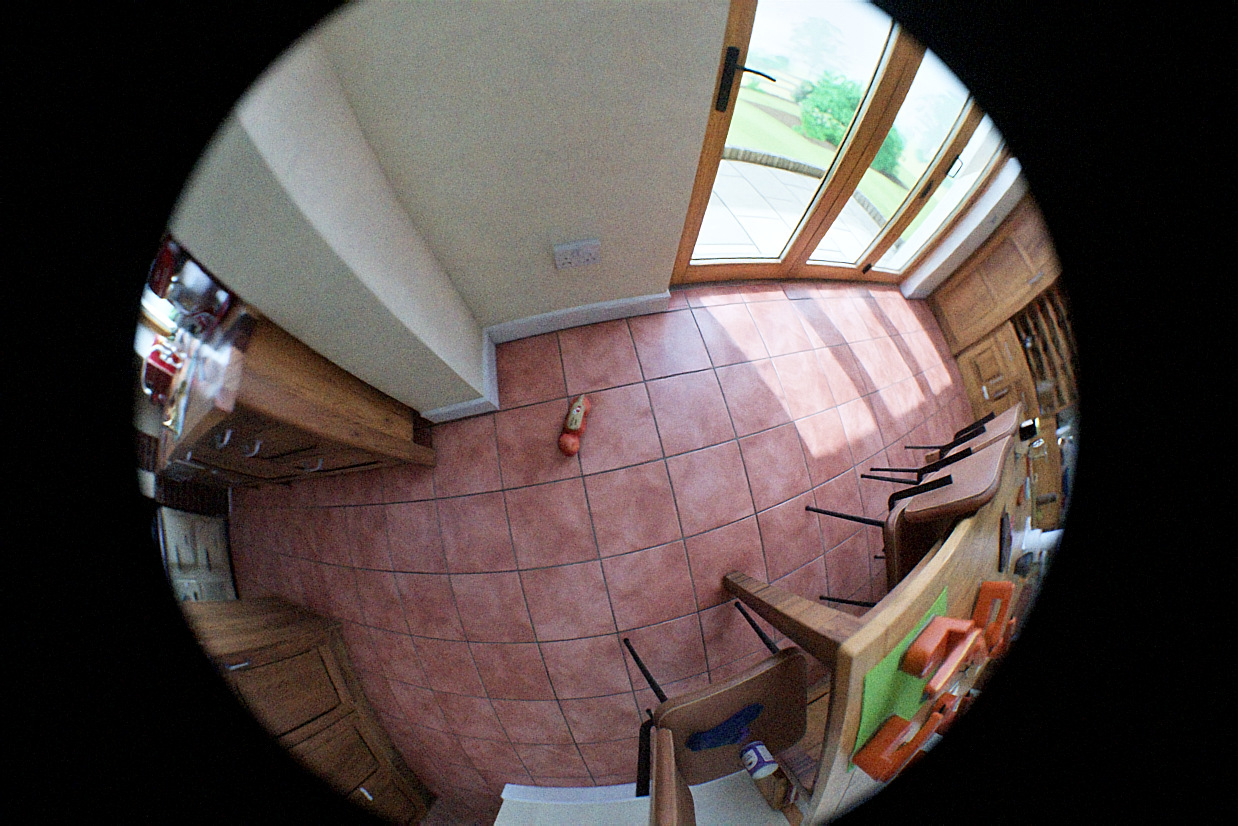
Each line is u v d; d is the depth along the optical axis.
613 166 0.569
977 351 0.944
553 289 0.991
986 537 0.189
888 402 1.103
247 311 0.232
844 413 1.088
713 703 0.378
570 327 1.226
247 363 0.254
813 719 0.428
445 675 0.715
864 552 0.861
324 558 0.843
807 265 1.226
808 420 1.081
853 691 0.158
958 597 0.163
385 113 0.253
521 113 0.383
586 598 0.876
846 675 0.183
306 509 0.919
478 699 0.683
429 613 0.820
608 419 1.092
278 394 0.334
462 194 0.537
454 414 1.049
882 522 0.561
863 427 1.062
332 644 0.605
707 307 1.265
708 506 0.981
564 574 0.906
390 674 0.668
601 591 0.885
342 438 0.539
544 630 0.828
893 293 1.394
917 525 0.477
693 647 0.794
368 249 0.378
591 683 0.745
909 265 1.180
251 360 0.266
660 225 0.791
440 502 0.982
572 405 1.032
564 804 0.348
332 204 0.250
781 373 1.154
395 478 1.007
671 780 0.170
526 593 0.878
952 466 0.423
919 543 0.455
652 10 0.172
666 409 1.103
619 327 1.223
